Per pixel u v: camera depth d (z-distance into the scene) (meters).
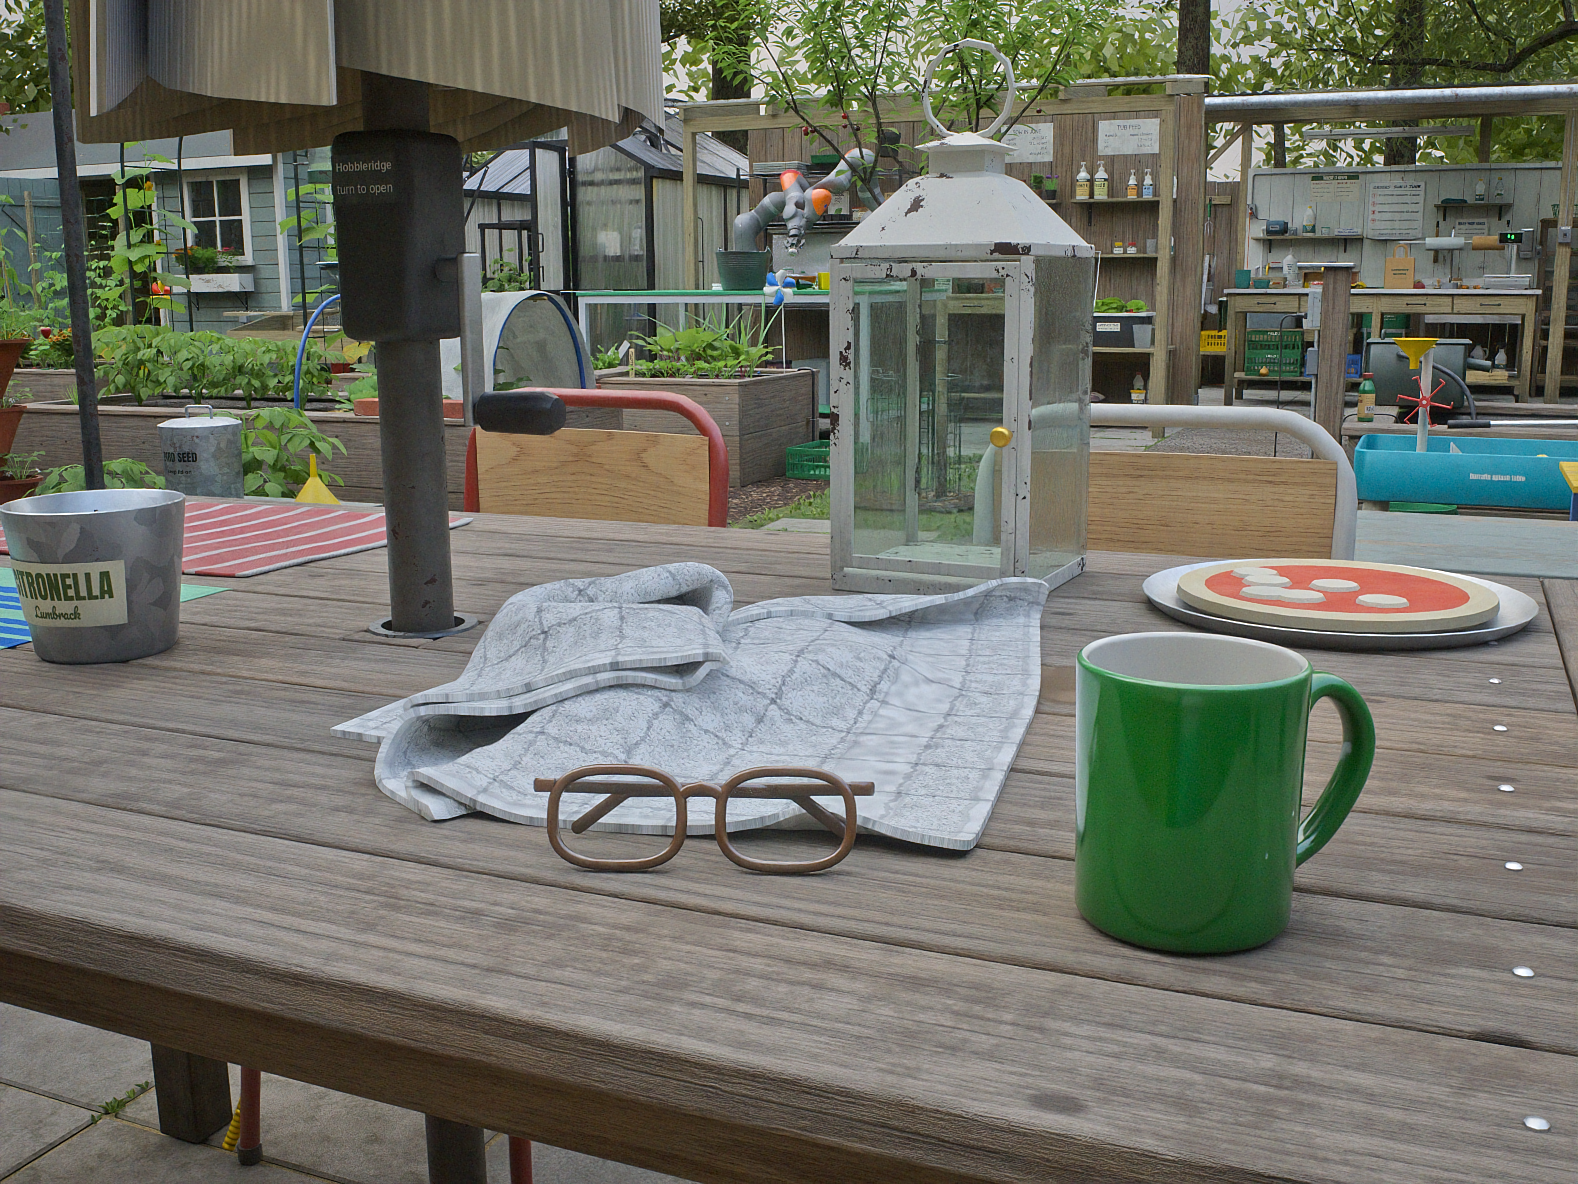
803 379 7.885
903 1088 0.433
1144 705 0.500
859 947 0.525
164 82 0.834
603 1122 0.544
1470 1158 0.392
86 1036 1.989
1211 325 13.944
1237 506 1.526
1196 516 1.546
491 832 0.638
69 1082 1.872
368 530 1.412
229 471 3.594
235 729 0.788
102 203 15.153
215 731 0.785
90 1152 1.719
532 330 5.928
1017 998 0.486
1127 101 9.009
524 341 5.997
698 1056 0.454
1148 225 10.099
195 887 0.581
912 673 0.830
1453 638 0.925
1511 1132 0.404
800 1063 0.447
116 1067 1.910
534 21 0.825
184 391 6.936
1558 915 0.542
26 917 0.564
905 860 0.604
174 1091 1.731
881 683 0.810
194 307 13.851
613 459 1.833
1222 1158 0.396
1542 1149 0.396
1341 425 5.120
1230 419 1.508
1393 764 0.715
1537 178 12.580
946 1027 0.468
